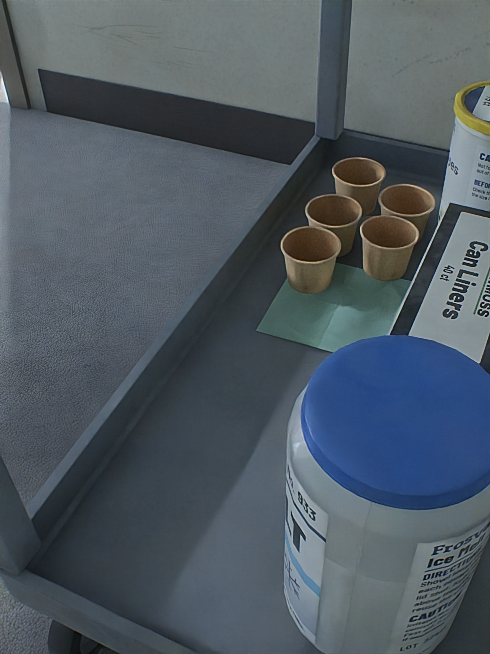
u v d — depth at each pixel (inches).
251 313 34.71
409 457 16.69
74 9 53.77
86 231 49.29
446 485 16.14
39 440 36.68
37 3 54.87
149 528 26.61
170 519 26.85
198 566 25.46
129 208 51.07
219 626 23.88
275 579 25.02
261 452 28.91
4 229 49.80
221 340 33.48
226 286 35.72
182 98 54.69
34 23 56.29
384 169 39.24
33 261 47.14
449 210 30.24
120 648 23.19
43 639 29.31
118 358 40.64
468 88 33.09
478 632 23.40
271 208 38.46
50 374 39.93
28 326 42.74
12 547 22.45
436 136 47.80
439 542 16.81
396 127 48.67
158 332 42.03
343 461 16.70
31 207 51.60
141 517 26.95
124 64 55.14
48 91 60.20
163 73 54.12
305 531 19.00
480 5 41.14
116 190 52.77
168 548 26.00
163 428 29.92
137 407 30.34
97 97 58.30
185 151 56.37
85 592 24.87
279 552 25.75
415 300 26.32
